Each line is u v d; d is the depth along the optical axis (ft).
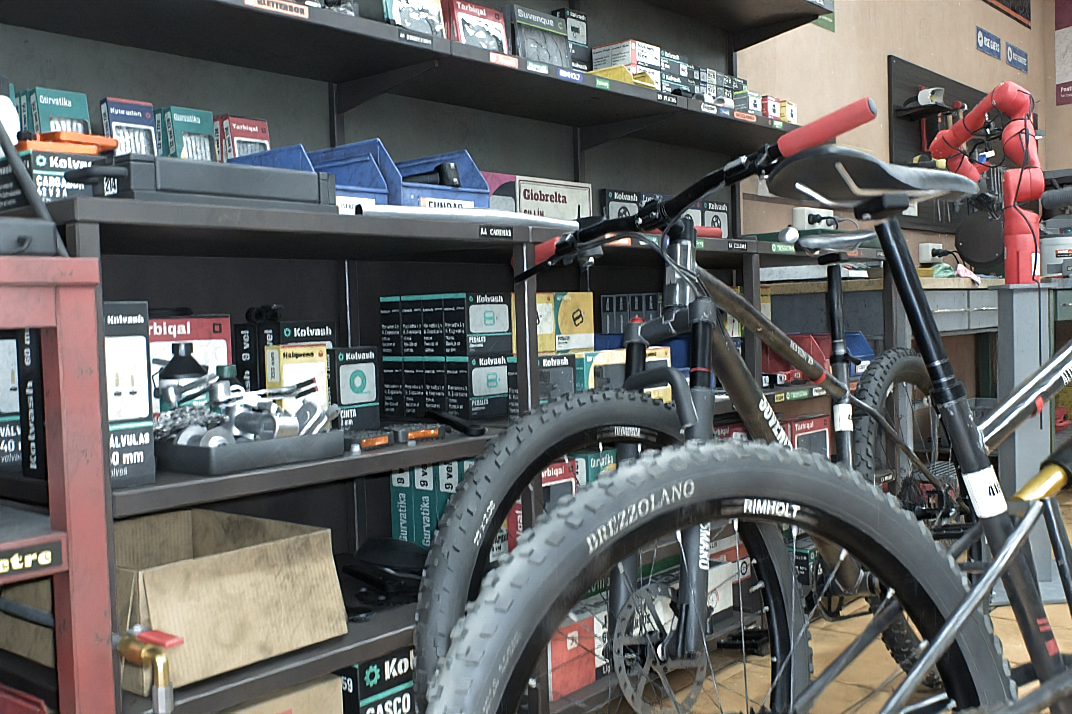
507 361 6.594
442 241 5.890
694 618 4.681
